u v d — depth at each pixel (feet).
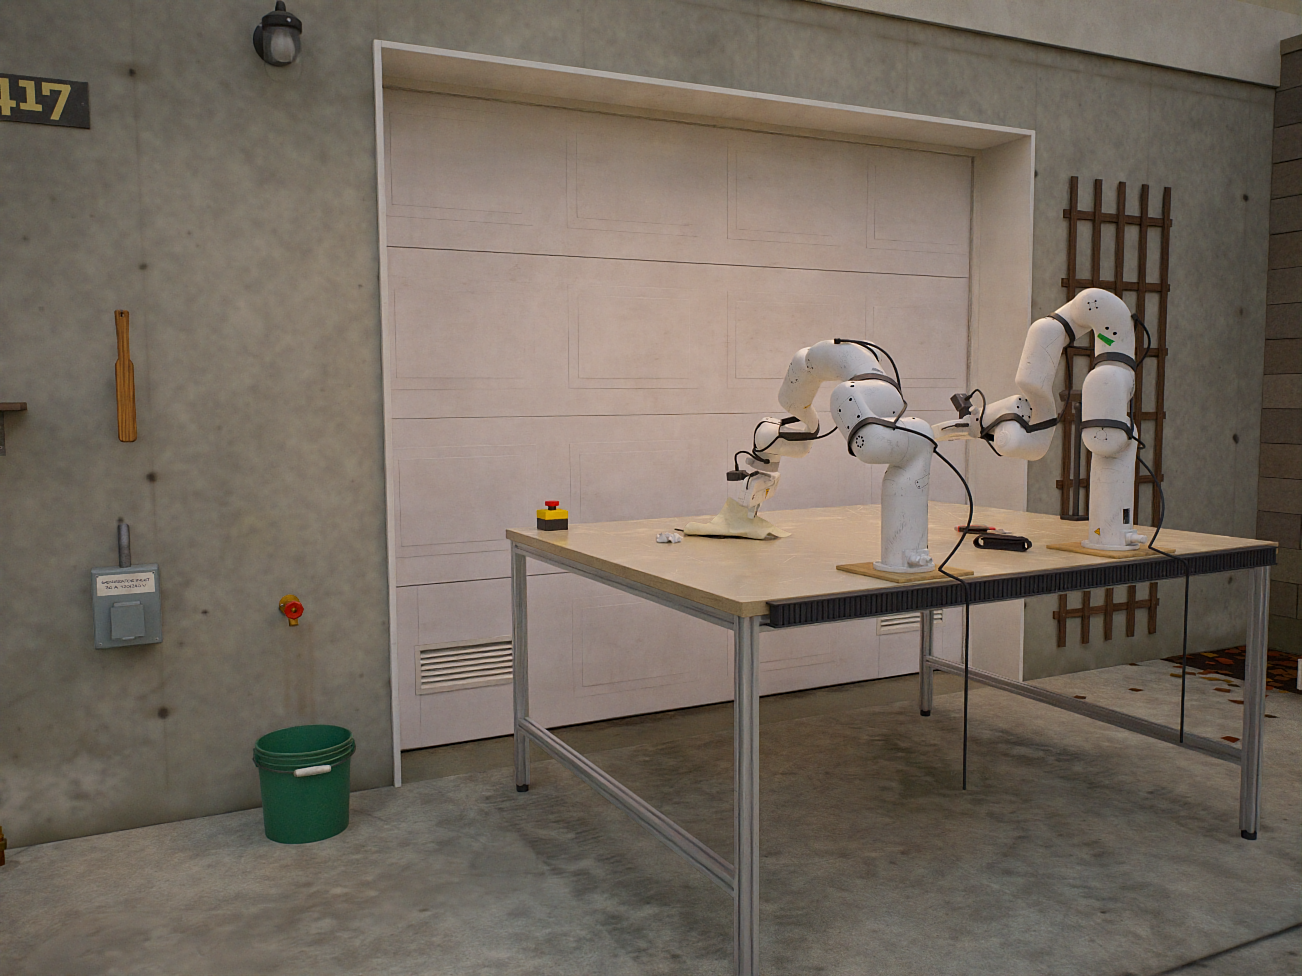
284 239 9.400
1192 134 14.351
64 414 8.754
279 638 9.631
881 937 7.281
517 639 9.861
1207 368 14.827
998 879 8.138
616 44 10.633
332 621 9.827
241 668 9.507
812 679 13.341
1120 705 12.640
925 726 11.893
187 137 9.002
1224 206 14.735
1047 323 8.152
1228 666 14.448
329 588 9.793
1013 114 12.954
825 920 7.522
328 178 9.525
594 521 11.852
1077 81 13.371
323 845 8.843
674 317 12.107
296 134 9.380
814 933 7.342
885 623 13.793
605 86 10.842
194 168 9.043
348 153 9.584
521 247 11.259
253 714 9.581
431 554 11.069
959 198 13.774
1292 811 9.416
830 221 12.931
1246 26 14.557
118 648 9.059
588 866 8.412
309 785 8.833
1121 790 9.940
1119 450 7.908
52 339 8.677
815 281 12.913
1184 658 7.842
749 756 6.456
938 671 14.245
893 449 7.003
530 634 11.627
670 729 11.850
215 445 9.276
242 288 9.279
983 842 8.810
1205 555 8.051
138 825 9.230
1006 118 12.910
